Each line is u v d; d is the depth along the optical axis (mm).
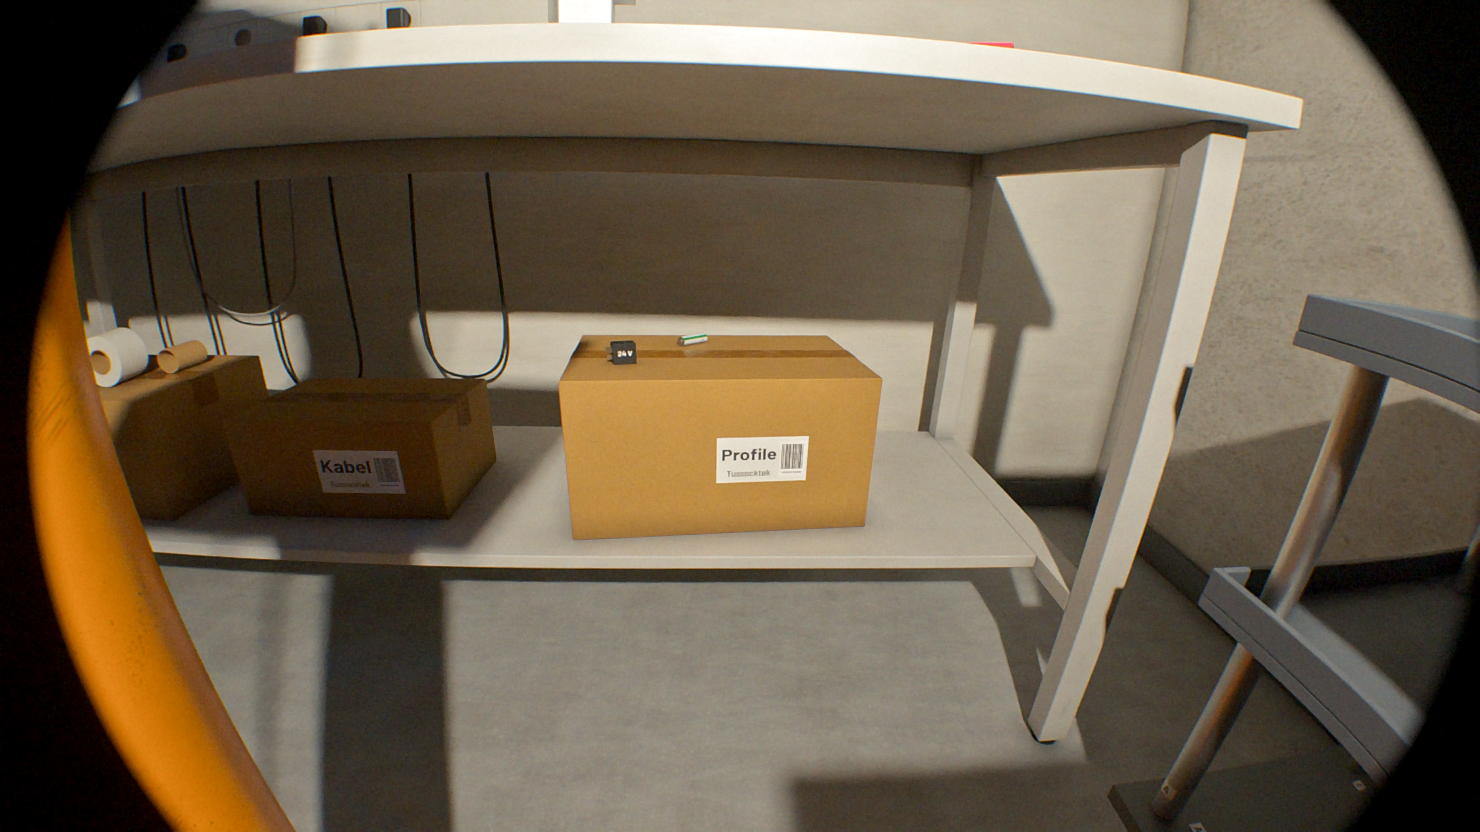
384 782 702
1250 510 1002
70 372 145
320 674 866
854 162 1046
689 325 1291
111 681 152
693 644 989
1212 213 535
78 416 149
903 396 1380
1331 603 494
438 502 852
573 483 795
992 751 797
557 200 1180
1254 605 452
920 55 449
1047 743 805
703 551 814
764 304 1283
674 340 977
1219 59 1023
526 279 1236
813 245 1241
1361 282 784
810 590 1140
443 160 1005
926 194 1213
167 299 1195
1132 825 570
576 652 958
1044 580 809
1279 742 785
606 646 975
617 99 616
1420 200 665
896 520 914
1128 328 1345
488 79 500
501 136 983
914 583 1173
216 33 946
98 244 1012
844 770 767
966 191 1091
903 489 1015
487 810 682
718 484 828
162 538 761
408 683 868
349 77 460
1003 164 961
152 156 893
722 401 782
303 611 1001
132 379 828
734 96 587
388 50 425
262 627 951
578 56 437
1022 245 1262
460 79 495
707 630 1023
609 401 760
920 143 933
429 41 425
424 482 839
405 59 429
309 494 834
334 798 670
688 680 912
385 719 799
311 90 501
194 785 180
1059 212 1238
